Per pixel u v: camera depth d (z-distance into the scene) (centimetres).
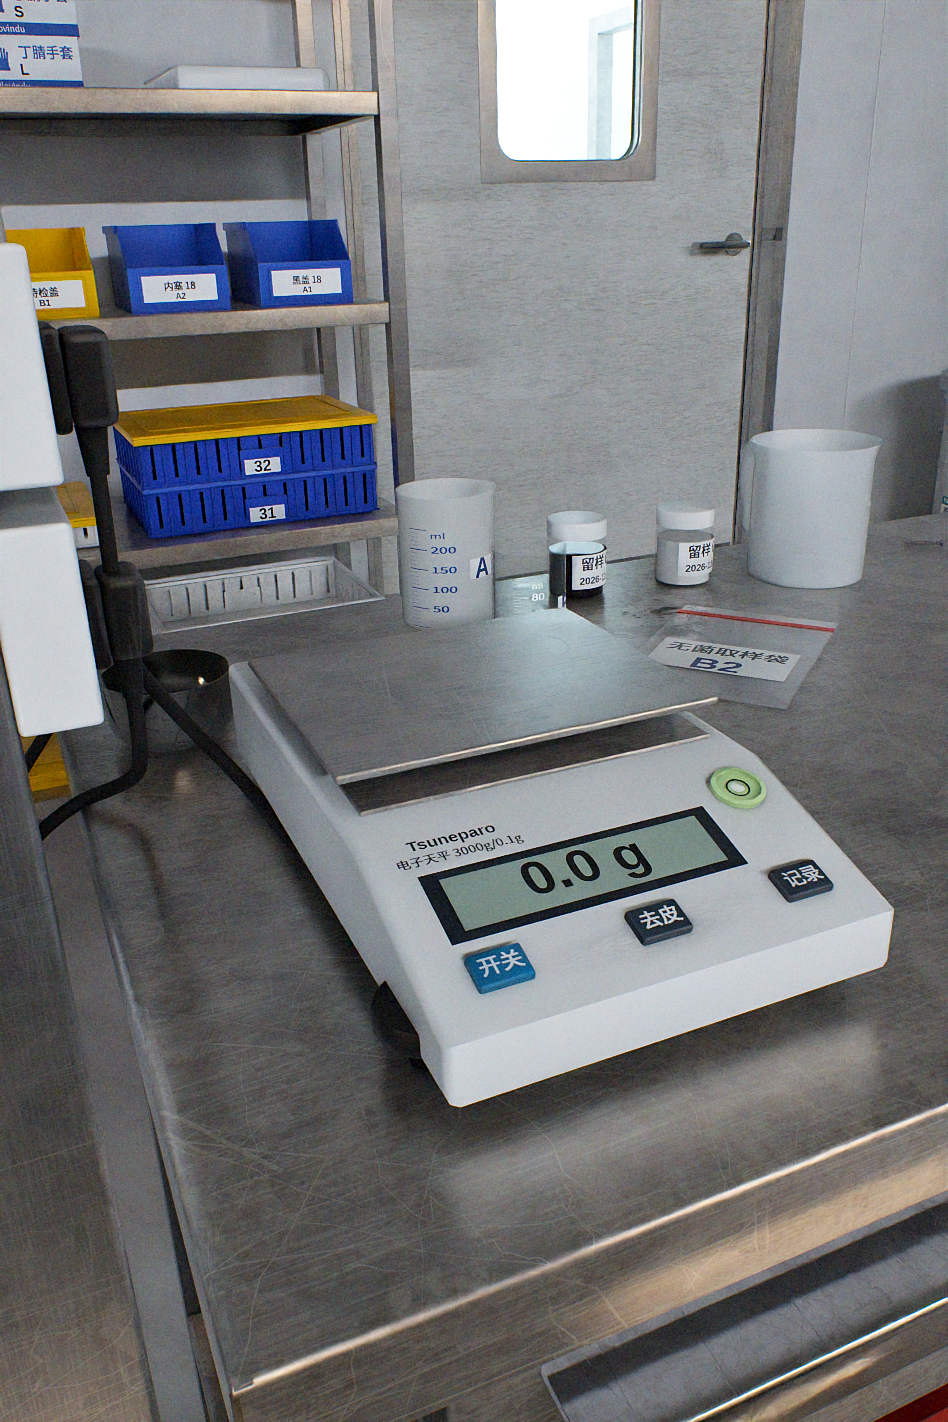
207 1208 33.6
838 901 40.7
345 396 236.1
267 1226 33.0
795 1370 33.9
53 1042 52.0
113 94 157.4
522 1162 34.9
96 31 195.9
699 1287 34.7
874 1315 35.5
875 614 81.3
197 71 169.2
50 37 158.7
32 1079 52.3
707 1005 38.5
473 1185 34.2
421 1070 38.9
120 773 60.8
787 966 39.4
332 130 216.8
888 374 290.3
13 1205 54.3
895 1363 36.0
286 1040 40.5
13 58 157.8
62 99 155.2
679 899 40.1
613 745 47.3
